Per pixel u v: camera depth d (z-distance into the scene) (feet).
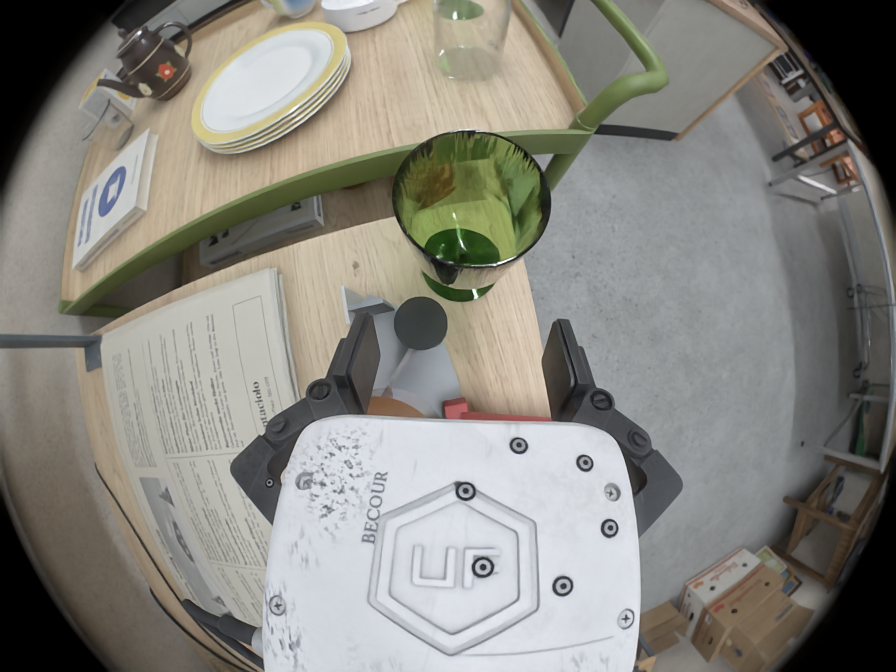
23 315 0.555
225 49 0.862
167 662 0.678
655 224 3.709
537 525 0.209
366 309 0.780
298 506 0.222
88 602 0.439
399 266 0.919
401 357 0.910
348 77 0.855
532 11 3.360
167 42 0.569
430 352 0.909
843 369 3.635
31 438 0.523
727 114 3.675
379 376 0.911
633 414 3.717
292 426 0.345
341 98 0.855
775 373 3.682
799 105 3.602
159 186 0.864
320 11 0.857
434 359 0.909
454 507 0.225
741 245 3.689
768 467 3.682
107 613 0.522
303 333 0.923
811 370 3.663
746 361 3.692
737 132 3.674
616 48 2.110
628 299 3.717
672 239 3.707
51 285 0.772
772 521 3.674
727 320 3.697
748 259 3.688
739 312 3.693
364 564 0.188
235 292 0.872
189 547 0.878
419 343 0.742
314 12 0.857
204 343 0.872
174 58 0.663
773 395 3.683
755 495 3.685
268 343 0.872
